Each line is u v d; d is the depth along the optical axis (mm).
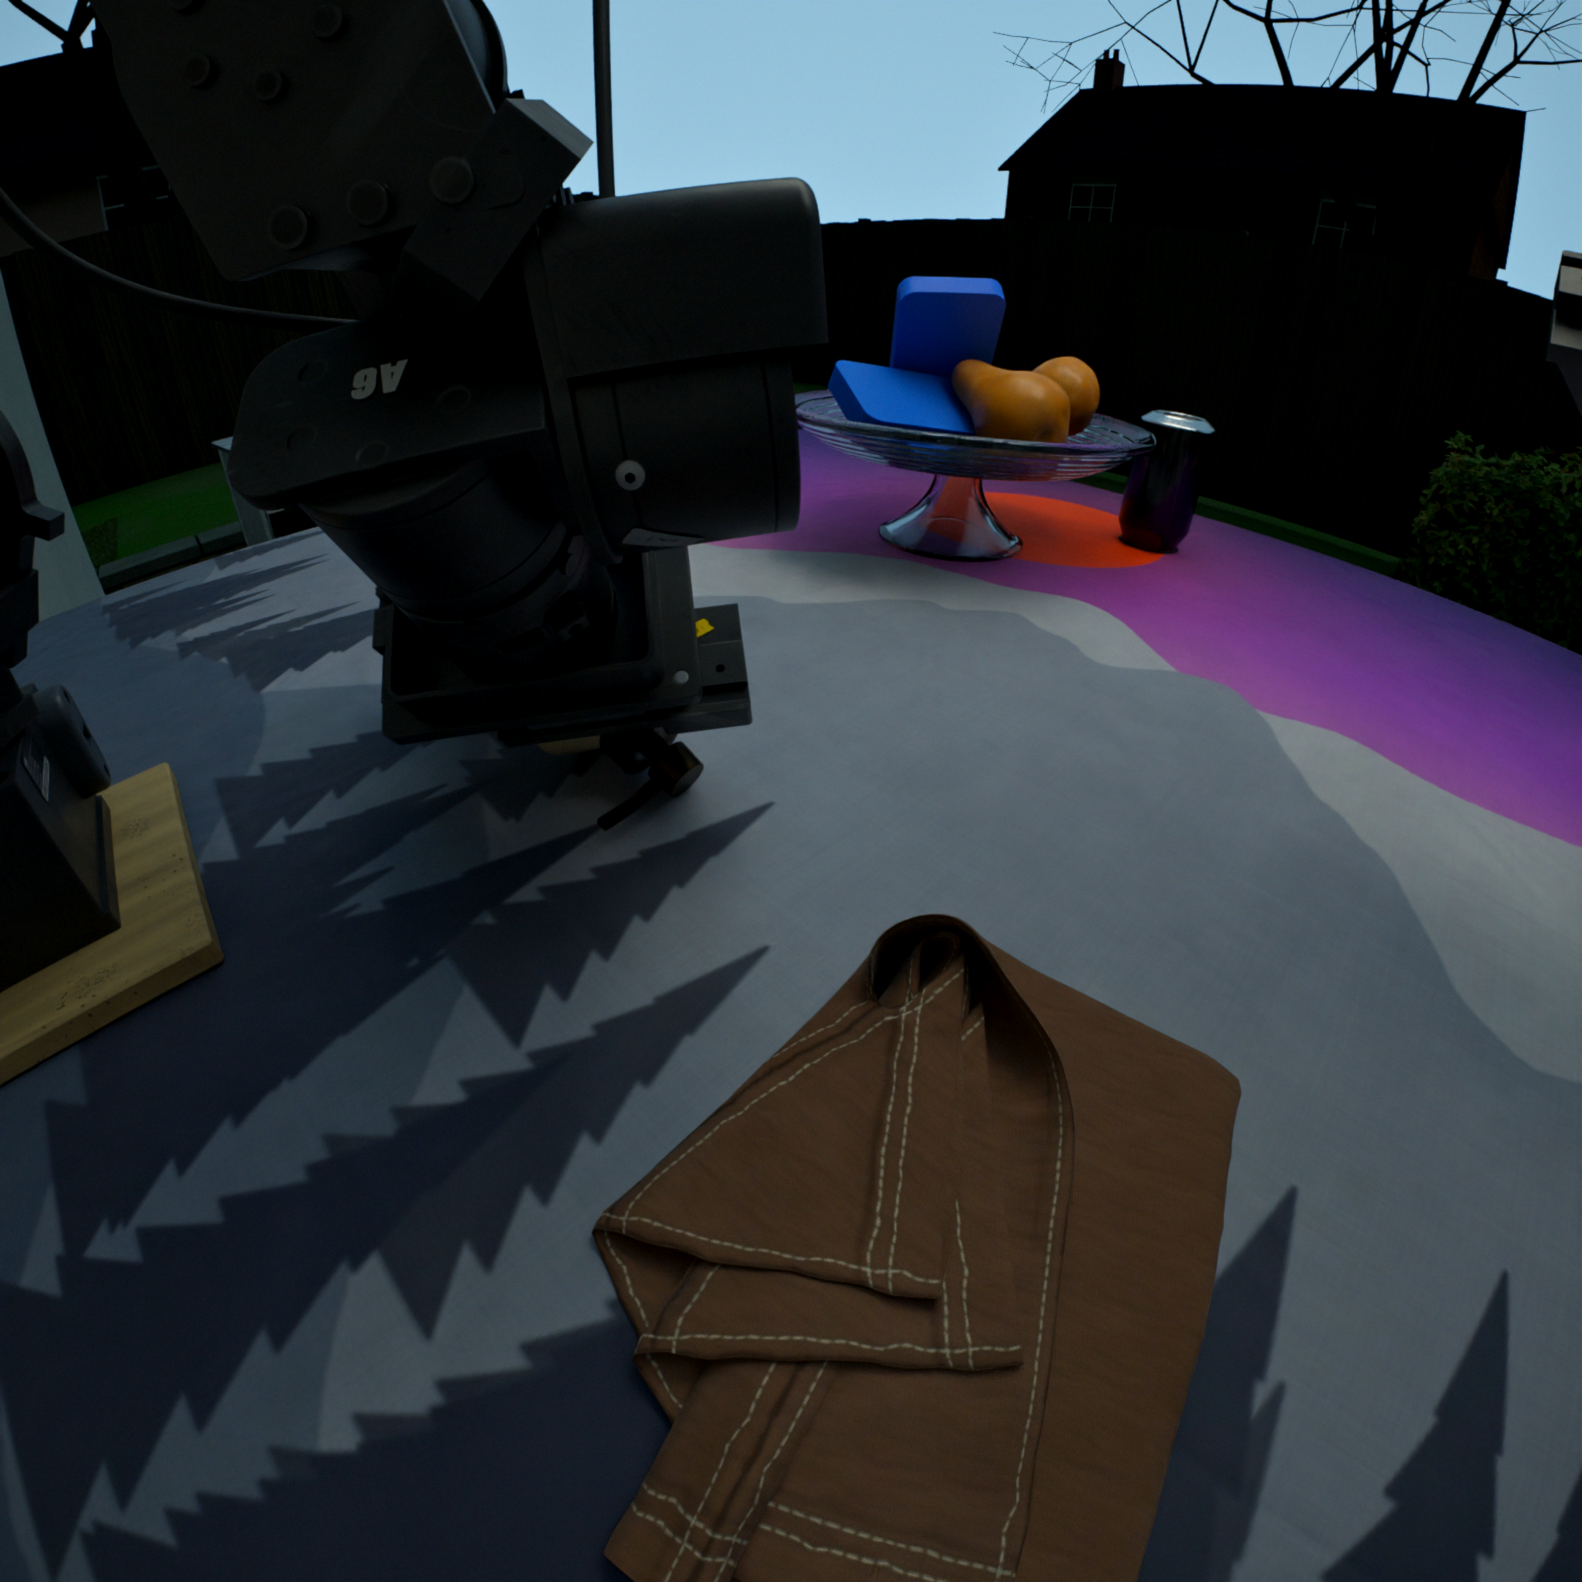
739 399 128
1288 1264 144
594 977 214
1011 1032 185
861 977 197
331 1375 119
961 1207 149
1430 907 244
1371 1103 178
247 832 261
